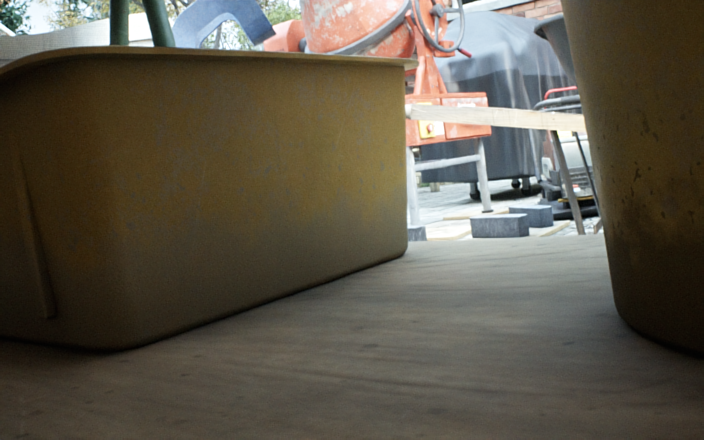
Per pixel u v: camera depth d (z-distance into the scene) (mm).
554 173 2953
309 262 461
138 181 352
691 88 205
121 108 343
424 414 218
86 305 346
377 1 3261
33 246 355
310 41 3416
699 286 218
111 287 343
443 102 3177
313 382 266
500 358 263
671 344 236
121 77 342
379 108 522
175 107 370
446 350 284
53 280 359
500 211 3544
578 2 252
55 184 337
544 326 298
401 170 547
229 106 402
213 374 293
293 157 447
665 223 227
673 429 177
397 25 3284
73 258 342
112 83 338
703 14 196
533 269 428
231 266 405
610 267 286
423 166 3137
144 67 353
